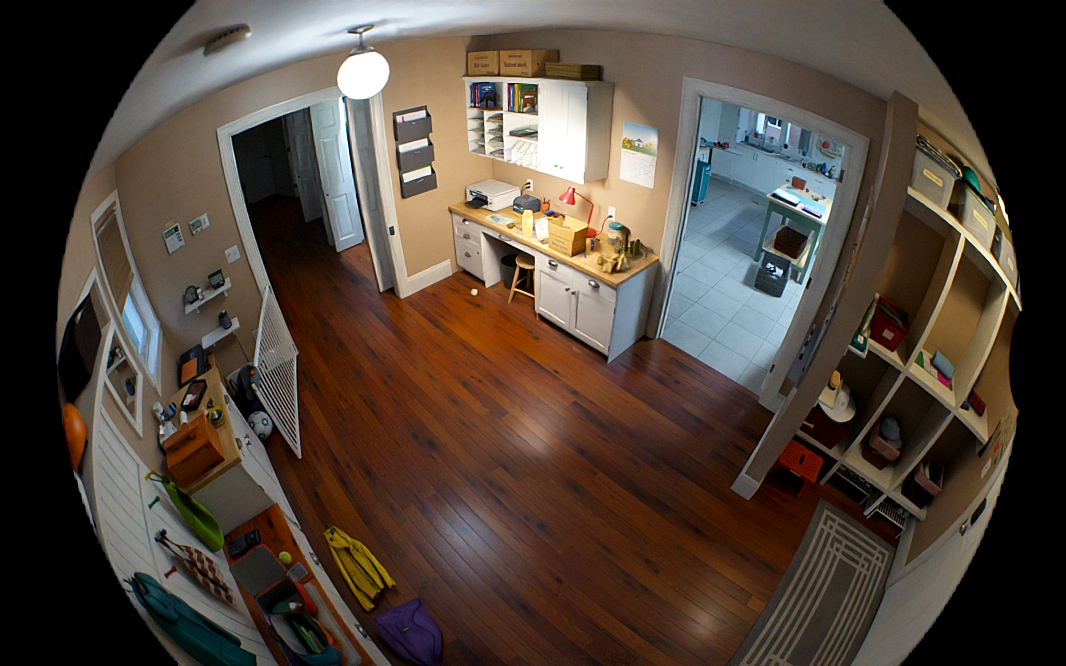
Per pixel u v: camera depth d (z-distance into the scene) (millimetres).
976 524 670
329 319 3621
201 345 2437
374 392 2930
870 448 1931
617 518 2203
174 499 1044
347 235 4648
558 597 1837
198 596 819
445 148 3370
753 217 5793
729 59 1790
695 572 1899
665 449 2572
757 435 2619
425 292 3946
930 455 1635
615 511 2239
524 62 2542
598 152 2746
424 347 3326
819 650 1310
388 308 3746
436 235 3818
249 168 6342
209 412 1597
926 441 1504
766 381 2876
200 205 1982
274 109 2057
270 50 970
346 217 4504
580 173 2774
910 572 1257
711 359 3237
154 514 848
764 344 3389
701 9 828
